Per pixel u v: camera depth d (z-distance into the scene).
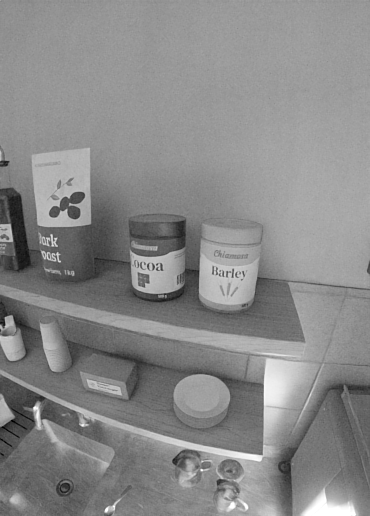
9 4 0.443
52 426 0.819
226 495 0.587
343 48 0.337
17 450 0.663
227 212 0.505
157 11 0.392
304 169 0.437
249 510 0.538
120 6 0.401
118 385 0.533
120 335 0.681
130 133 0.499
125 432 0.807
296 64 0.373
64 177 0.427
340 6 0.308
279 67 0.383
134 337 0.668
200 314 0.380
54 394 0.534
